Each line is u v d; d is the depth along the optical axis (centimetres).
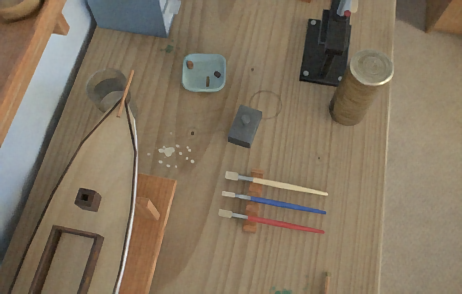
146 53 81.5
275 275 65.0
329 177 71.2
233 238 67.3
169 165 72.3
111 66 80.4
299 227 66.7
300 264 65.7
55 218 52.0
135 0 74.0
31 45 47.5
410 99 179.2
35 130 72.1
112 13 78.8
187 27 83.9
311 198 69.8
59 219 51.9
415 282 150.0
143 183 68.0
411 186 164.0
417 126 174.1
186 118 75.9
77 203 49.7
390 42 82.0
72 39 79.2
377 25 83.6
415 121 175.0
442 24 182.5
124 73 79.8
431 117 175.7
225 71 77.7
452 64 185.9
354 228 67.8
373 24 83.7
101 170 54.1
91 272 48.7
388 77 62.0
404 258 153.3
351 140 73.9
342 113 71.9
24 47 47.1
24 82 47.5
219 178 71.3
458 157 168.6
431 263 152.5
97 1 76.4
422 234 156.6
